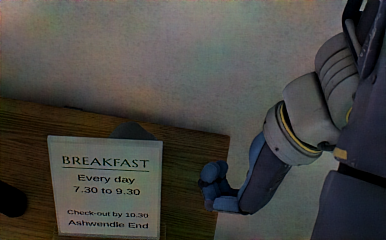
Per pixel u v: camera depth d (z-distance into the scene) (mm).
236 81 936
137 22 880
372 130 410
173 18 867
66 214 834
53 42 926
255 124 996
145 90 973
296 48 878
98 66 949
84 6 871
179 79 947
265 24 855
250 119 990
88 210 830
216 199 828
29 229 884
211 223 911
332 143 760
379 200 398
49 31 911
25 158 939
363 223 398
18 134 958
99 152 768
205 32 878
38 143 953
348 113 721
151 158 776
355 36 706
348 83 713
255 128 1003
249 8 840
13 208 883
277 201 1132
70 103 1015
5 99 987
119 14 874
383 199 398
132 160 777
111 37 905
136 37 899
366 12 685
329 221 403
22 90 1008
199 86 952
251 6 837
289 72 911
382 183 407
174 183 938
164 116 1009
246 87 942
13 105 982
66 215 835
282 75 917
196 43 894
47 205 904
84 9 875
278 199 1128
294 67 903
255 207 805
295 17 841
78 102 1011
